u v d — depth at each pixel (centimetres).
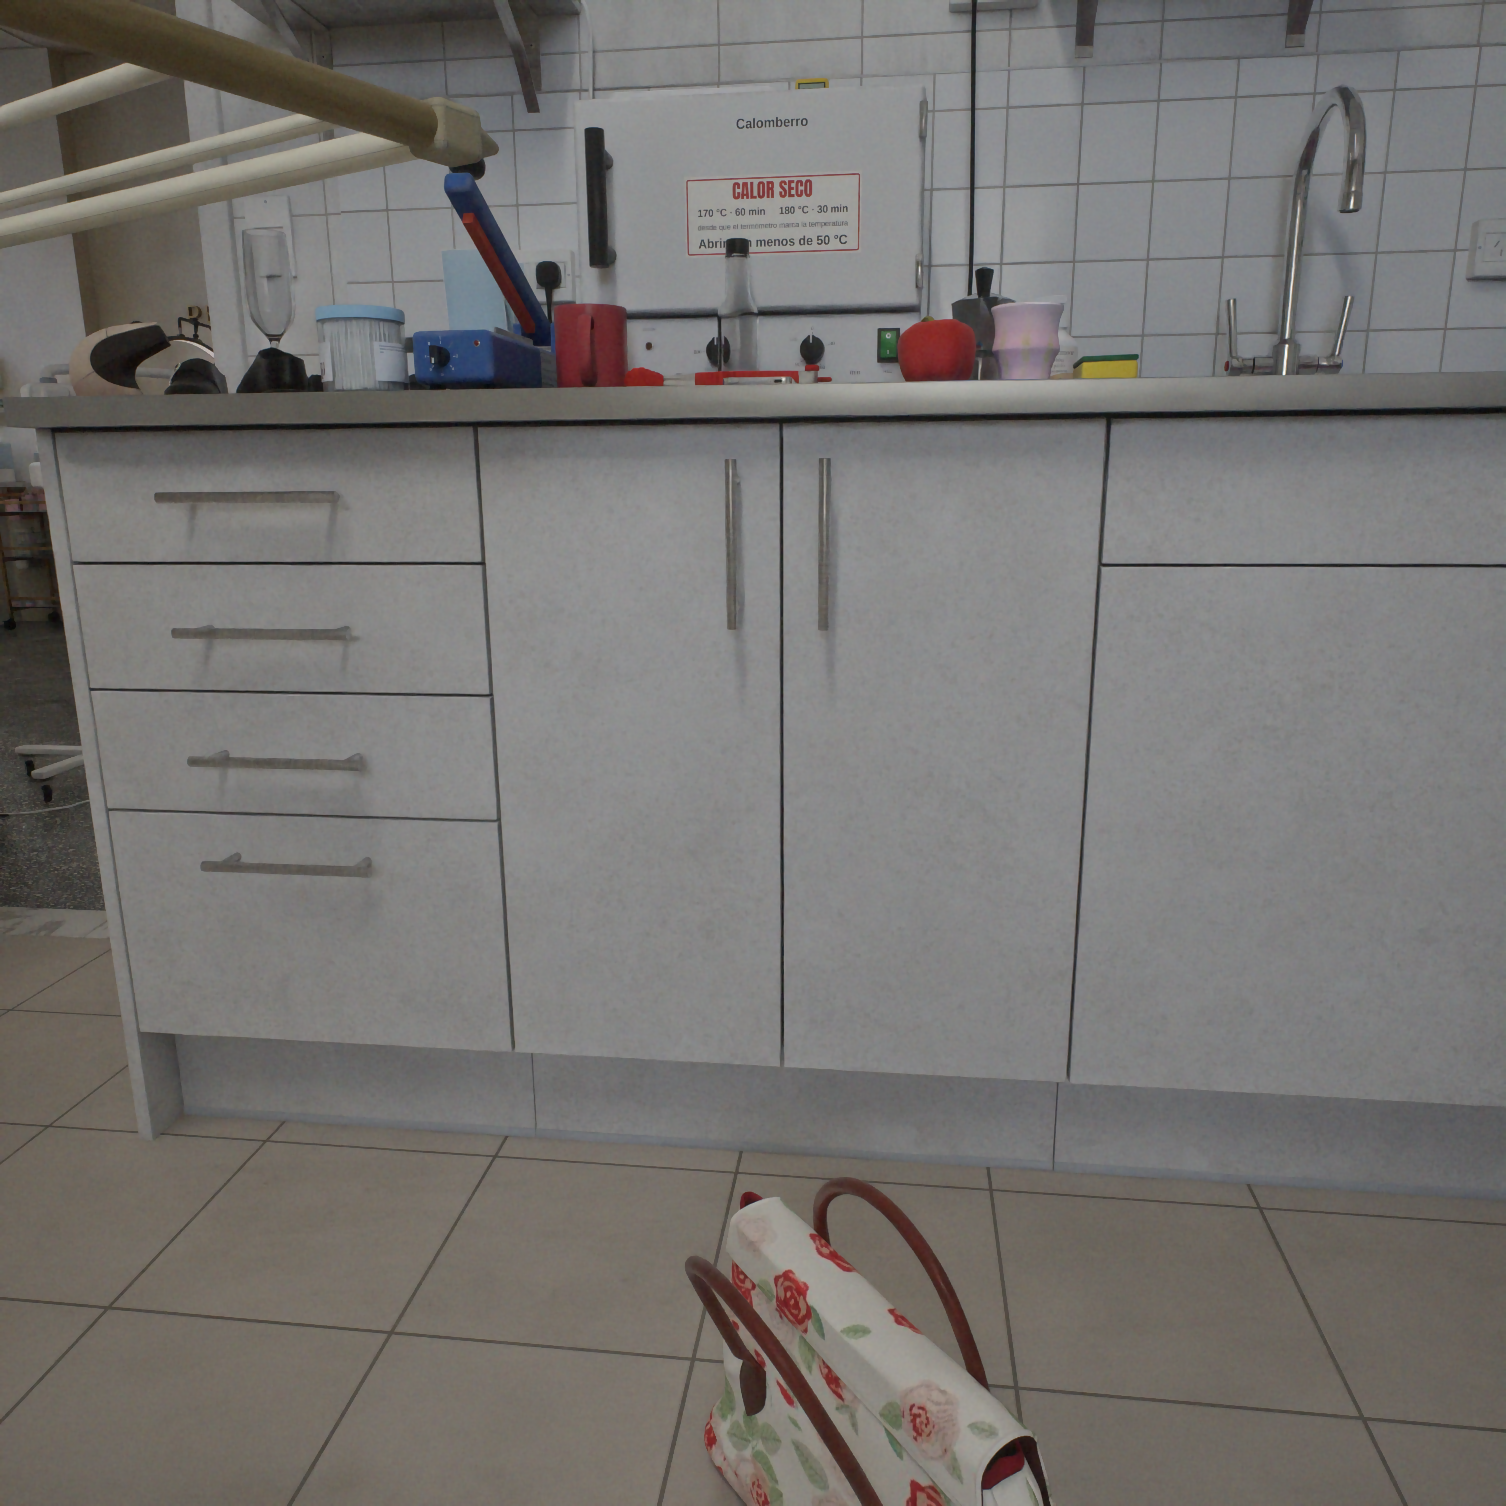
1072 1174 136.7
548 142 165.5
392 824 130.7
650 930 129.8
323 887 133.7
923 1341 78.9
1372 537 110.8
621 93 134.3
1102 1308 114.8
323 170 63.9
